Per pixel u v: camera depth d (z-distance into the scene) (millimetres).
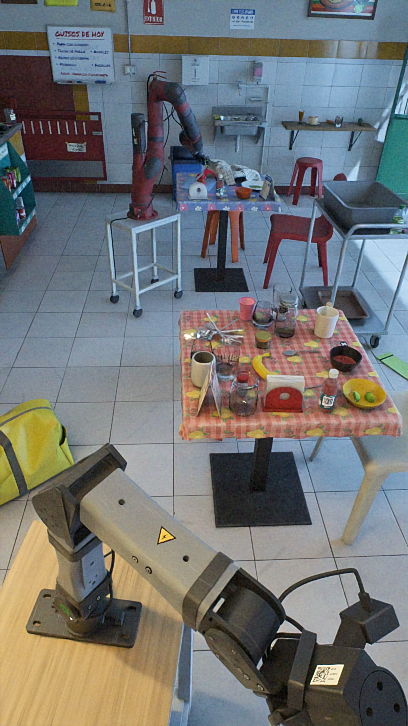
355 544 1983
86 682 755
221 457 2337
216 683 1562
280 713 434
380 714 379
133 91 4999
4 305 3467
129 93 5008
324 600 1791
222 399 1561
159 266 3606
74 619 726
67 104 5038
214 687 1552
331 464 2330
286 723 434
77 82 4856
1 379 2789
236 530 2022
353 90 5103
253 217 5068
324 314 1892
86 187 5562
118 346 3089
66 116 5106
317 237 3524
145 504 509
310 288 3483
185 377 1649
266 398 1495
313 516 2088
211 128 5253
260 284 3837
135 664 777
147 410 2607
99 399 2670
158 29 4696
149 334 3211
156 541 482
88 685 751
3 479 1980
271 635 442
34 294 3609
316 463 2333
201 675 1579
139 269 3556
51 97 4992
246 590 458
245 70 4939
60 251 4246
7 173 3654
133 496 512
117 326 3280
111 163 5418
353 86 5082
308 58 4904
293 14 4681
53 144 5199
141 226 3033
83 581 667
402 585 1846
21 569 902
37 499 555
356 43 4848
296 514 2084
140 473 2255
